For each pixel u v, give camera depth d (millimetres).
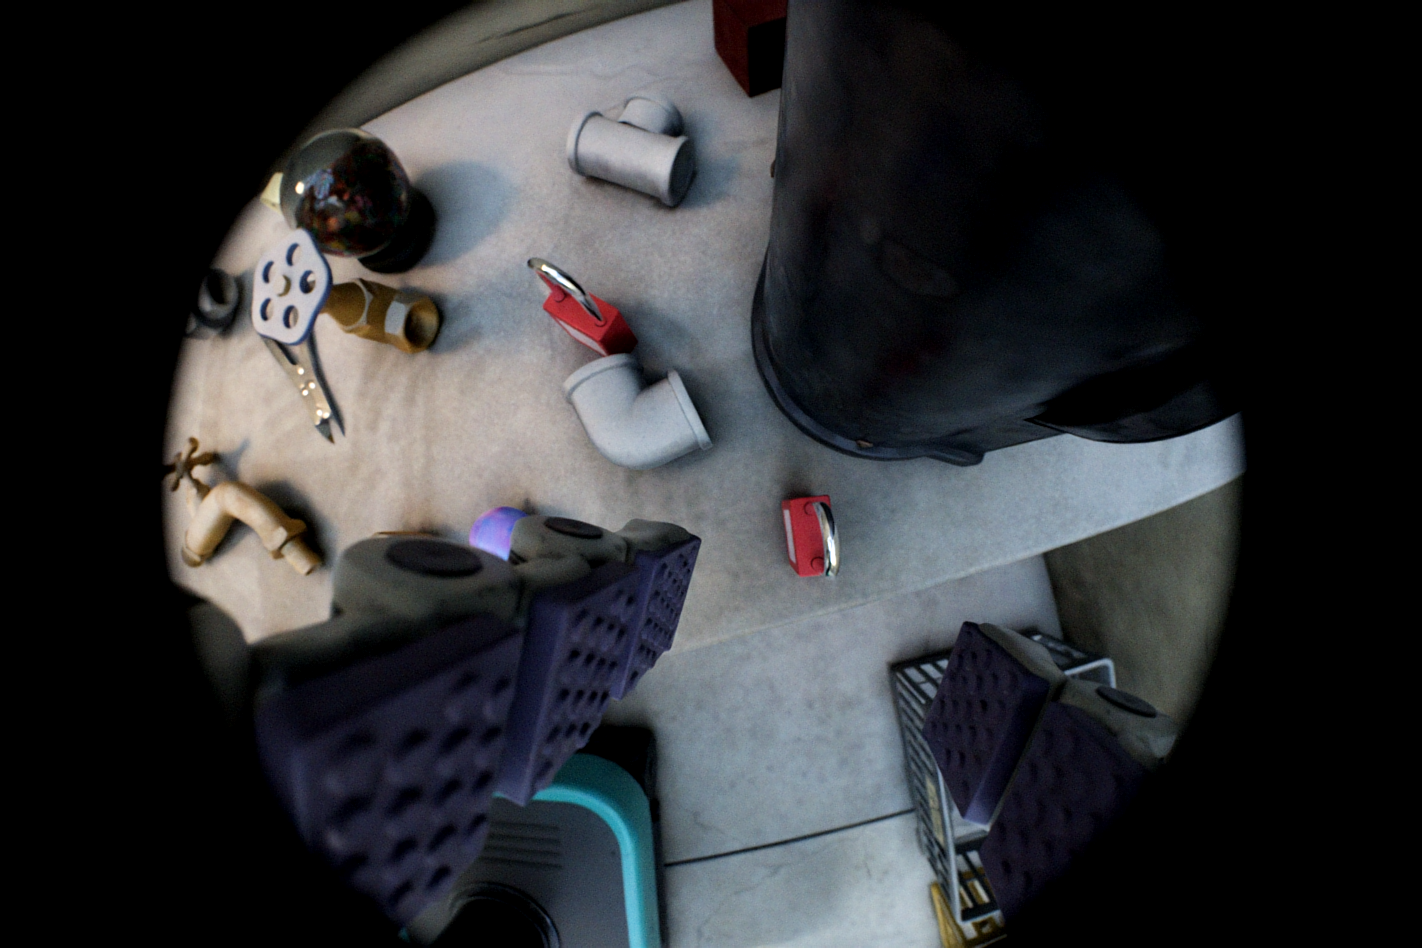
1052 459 253
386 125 298
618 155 248
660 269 276
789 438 266
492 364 282
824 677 859
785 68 96
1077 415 133
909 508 259
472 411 282
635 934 630
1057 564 792
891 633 853
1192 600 496
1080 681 54
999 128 52
